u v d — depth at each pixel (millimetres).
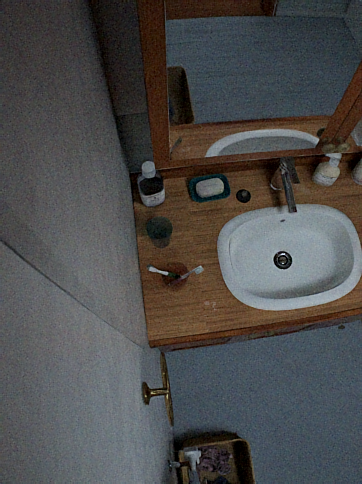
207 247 1230
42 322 230
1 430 146
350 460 1772
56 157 316
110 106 855
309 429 1830
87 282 388
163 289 1188
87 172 465
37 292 229
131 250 996
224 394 1888
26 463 162
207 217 1261
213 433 1826
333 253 1337
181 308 1170
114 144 863
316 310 1171
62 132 346
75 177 389
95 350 376
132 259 991
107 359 434
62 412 236
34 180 249
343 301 1180
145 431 695
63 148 345
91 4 631
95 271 442
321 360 1941
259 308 1171
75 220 368
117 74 826
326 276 1327
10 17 209
